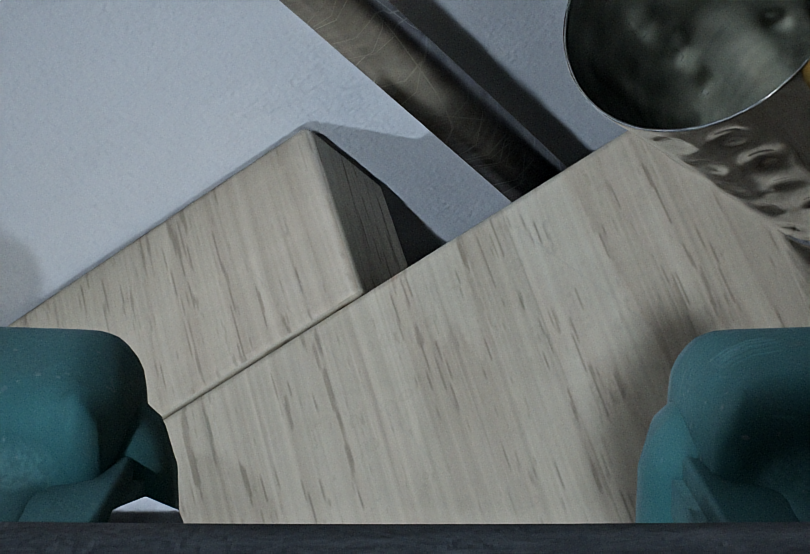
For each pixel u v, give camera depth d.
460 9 0.450
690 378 0.148
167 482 0.149
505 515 0.388
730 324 0.379
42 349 0.146
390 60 0.404
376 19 0.396
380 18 0.397
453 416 0.405
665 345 0.385
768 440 0.141
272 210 0.456
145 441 0.148
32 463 0.141
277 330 0.440
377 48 0.400
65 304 0.481
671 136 0.293
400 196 0.494
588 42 0.314
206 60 0.442
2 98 0.435
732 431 0.141
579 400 0.390
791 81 0.284
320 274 0.440
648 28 0.324
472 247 0.421
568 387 0.393
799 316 0.372
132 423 0.148
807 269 0.347
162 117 0.452
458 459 0.400
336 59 0.452
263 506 0.422
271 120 0.462
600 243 0.403
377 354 0.422
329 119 0.467
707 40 0.333
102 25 0.426
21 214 0.464
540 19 0.459
